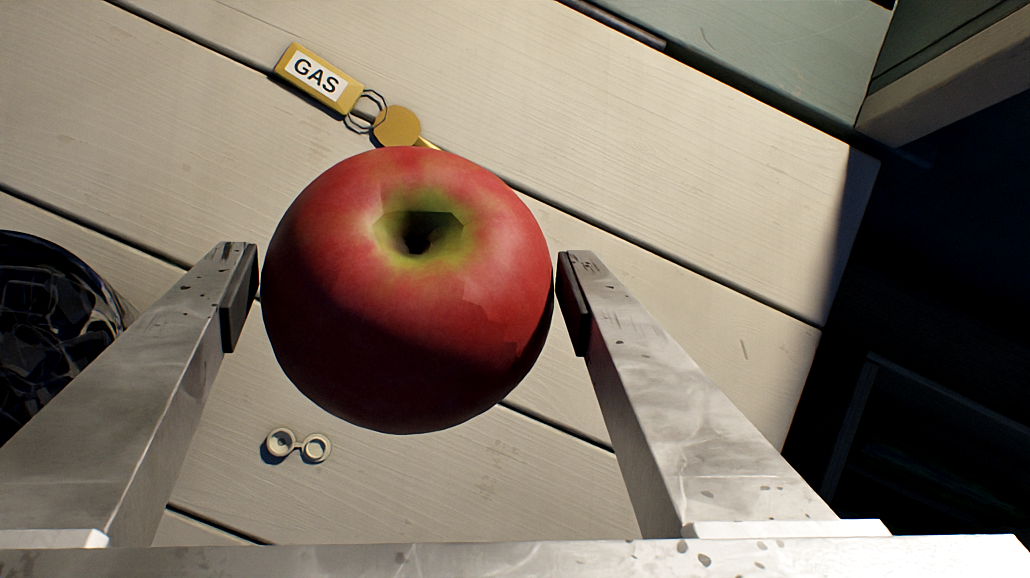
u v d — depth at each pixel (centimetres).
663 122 49.9
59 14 44.7
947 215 66.6
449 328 17.5
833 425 63.9
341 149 46.5
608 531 46.7
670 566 8.6
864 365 63.7
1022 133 52.5
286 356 18.7
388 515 44.8
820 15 52.7
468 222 18.7
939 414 70.6
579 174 48.7
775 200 50.6
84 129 44.3
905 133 50.0
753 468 12.7
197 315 16.0
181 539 42.9
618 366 15.3
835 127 52.6
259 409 44.3
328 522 44.2
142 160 44.6
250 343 44.6
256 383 44.4
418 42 47.9
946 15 46.7
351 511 44.5
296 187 45.8
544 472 46.4
